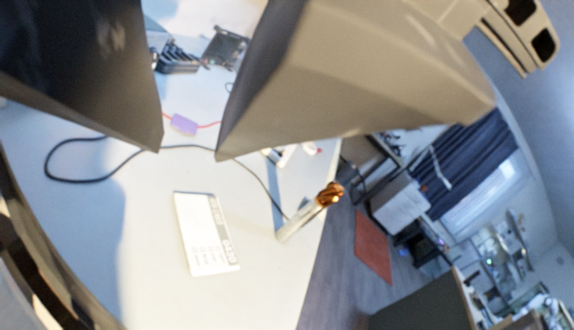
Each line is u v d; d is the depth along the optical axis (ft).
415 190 8.135
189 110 1.202
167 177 0.810
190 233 0.705
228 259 0.739
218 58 1.864
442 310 3.407
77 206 0.483
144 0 1.297
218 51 1.772
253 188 1.135
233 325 0.603
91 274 0.415
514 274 8.886
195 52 1.889
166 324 0.477
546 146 5.715
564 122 3.773
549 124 4.734
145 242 0.591
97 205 0.538
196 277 0.637
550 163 6.010
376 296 5.797
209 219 0.800
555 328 3.343
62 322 1.387
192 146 1.017
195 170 0.941
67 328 1.392
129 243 0.551
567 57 2.231
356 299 5.167
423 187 9.014
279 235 0.988
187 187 0.851
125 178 0.669
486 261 9.387
